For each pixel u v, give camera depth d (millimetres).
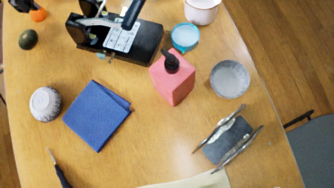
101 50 735
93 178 661
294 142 937
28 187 655
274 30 1581
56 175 665
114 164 670
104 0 654
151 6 813
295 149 929
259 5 1643
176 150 675
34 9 500
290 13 1619
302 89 1454
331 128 948
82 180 660
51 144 692
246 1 1655
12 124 715
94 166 670
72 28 660
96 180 659
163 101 717
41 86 748
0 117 1485
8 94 746
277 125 681
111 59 728
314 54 1520
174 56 554
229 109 702
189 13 747
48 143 693
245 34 1578
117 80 741
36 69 766
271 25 1593
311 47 1536
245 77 701
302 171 901
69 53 776
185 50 746
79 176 663
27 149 690
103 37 748
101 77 746
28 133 704
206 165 660
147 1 820
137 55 724
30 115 721
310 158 915
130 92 728
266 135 675
